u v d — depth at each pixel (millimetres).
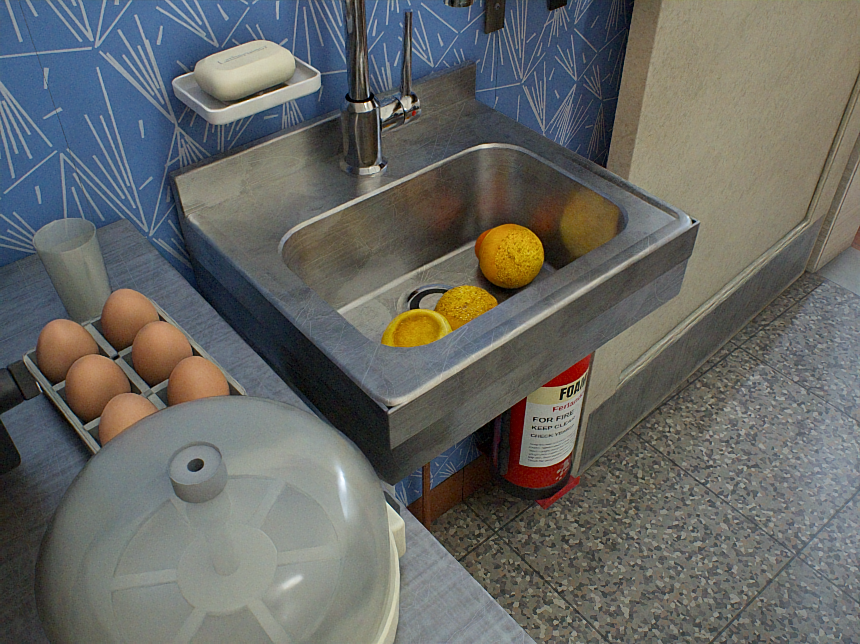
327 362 682
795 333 1982
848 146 1853
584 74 1157
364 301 912
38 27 654
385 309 902
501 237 896
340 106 840
